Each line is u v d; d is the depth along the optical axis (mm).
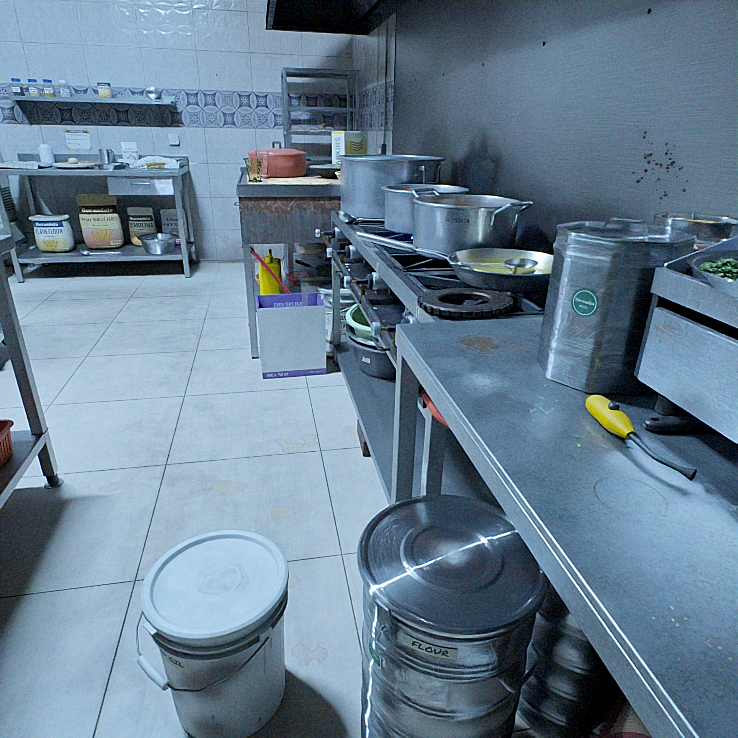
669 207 1193
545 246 1726
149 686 1249
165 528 1744
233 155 4958
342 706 1214
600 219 1441
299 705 1214
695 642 410
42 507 1828
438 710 868
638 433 698
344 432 2322
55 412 2437
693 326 640
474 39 2171
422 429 2139
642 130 1262
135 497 1887
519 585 863
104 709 1198
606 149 1398
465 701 859
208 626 1000
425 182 2351
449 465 1910
